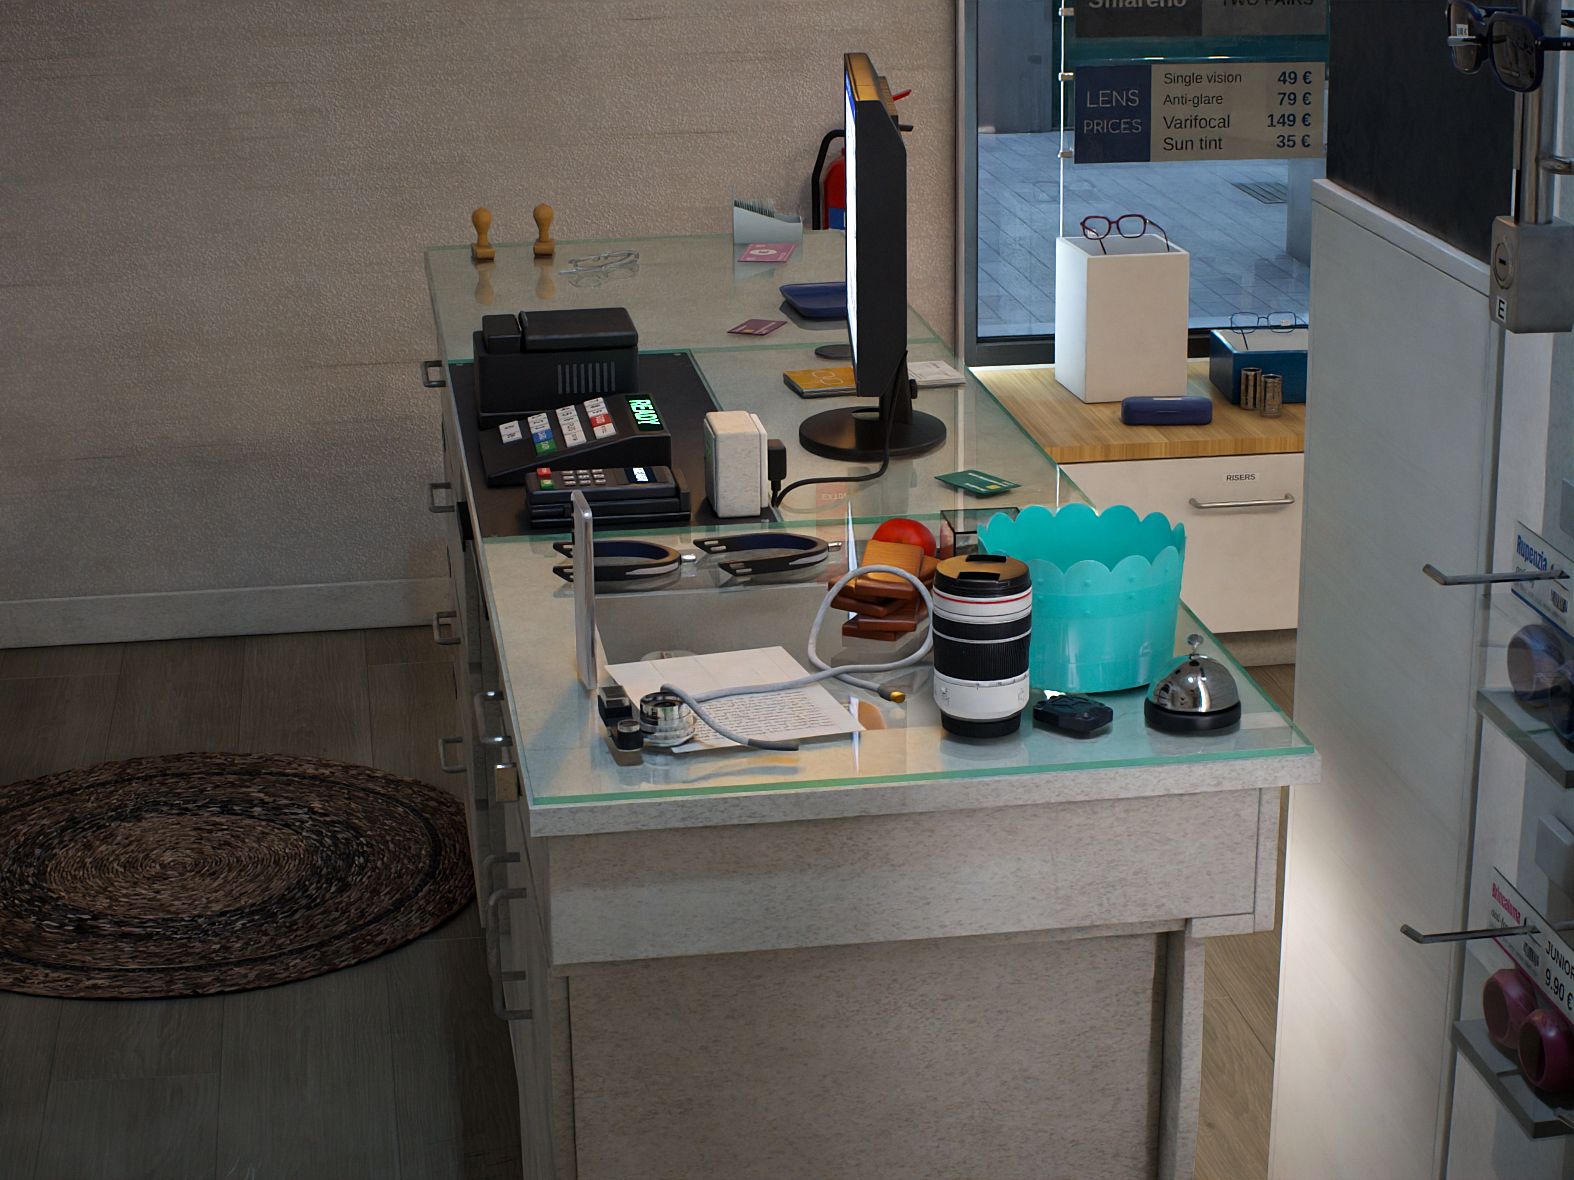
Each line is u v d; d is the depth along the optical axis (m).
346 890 4.558
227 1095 3.916
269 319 5.622
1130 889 2.521
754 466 3.175
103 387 5.612
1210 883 2.531
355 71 5.507
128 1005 4.183
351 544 5.776
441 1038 4.084
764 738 2.533
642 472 3.216
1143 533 2.740
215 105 5.486
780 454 3.206
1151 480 5.339
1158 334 5.578
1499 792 2.255
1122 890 2.520
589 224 5.660
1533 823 1.956
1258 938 4.367
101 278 5.550
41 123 5.446
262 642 5.744
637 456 3.334
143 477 5.676
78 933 4.407
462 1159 3.747
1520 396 2.170
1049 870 2.504
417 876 4.617
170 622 5.753
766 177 5.683
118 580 5.728
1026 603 2.503
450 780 5.029
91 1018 4.141
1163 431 5.391
